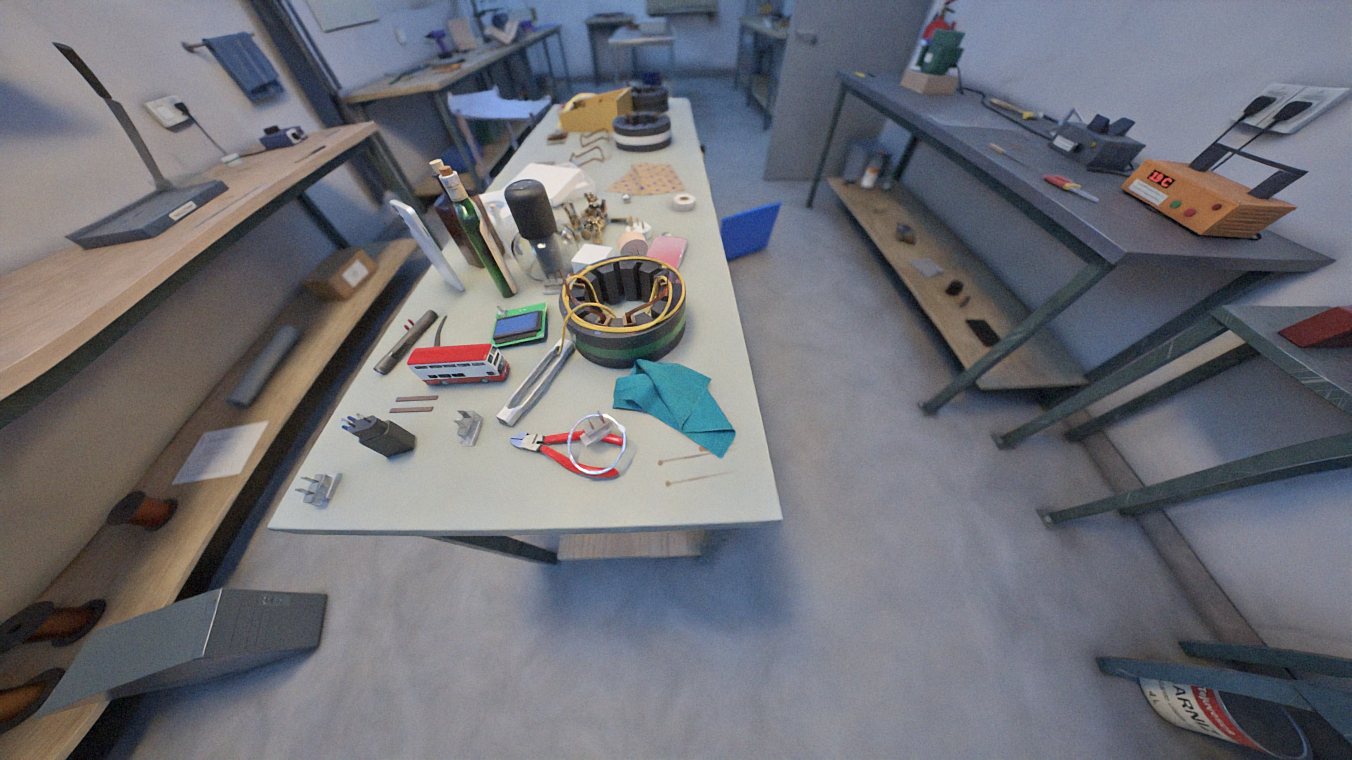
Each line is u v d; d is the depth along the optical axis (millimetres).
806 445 1335
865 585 1034
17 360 547
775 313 1806
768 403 1459
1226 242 711
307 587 1040
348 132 1390
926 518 1150
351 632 967
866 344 1658
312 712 841
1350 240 656
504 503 368
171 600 831
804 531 1140
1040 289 1449
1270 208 642
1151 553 1034
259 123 1464
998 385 1231
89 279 740
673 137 1087
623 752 813
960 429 1359
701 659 934
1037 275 1458
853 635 956
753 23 3621
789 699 872
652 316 469
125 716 805
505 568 1086
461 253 683
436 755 801
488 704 872
